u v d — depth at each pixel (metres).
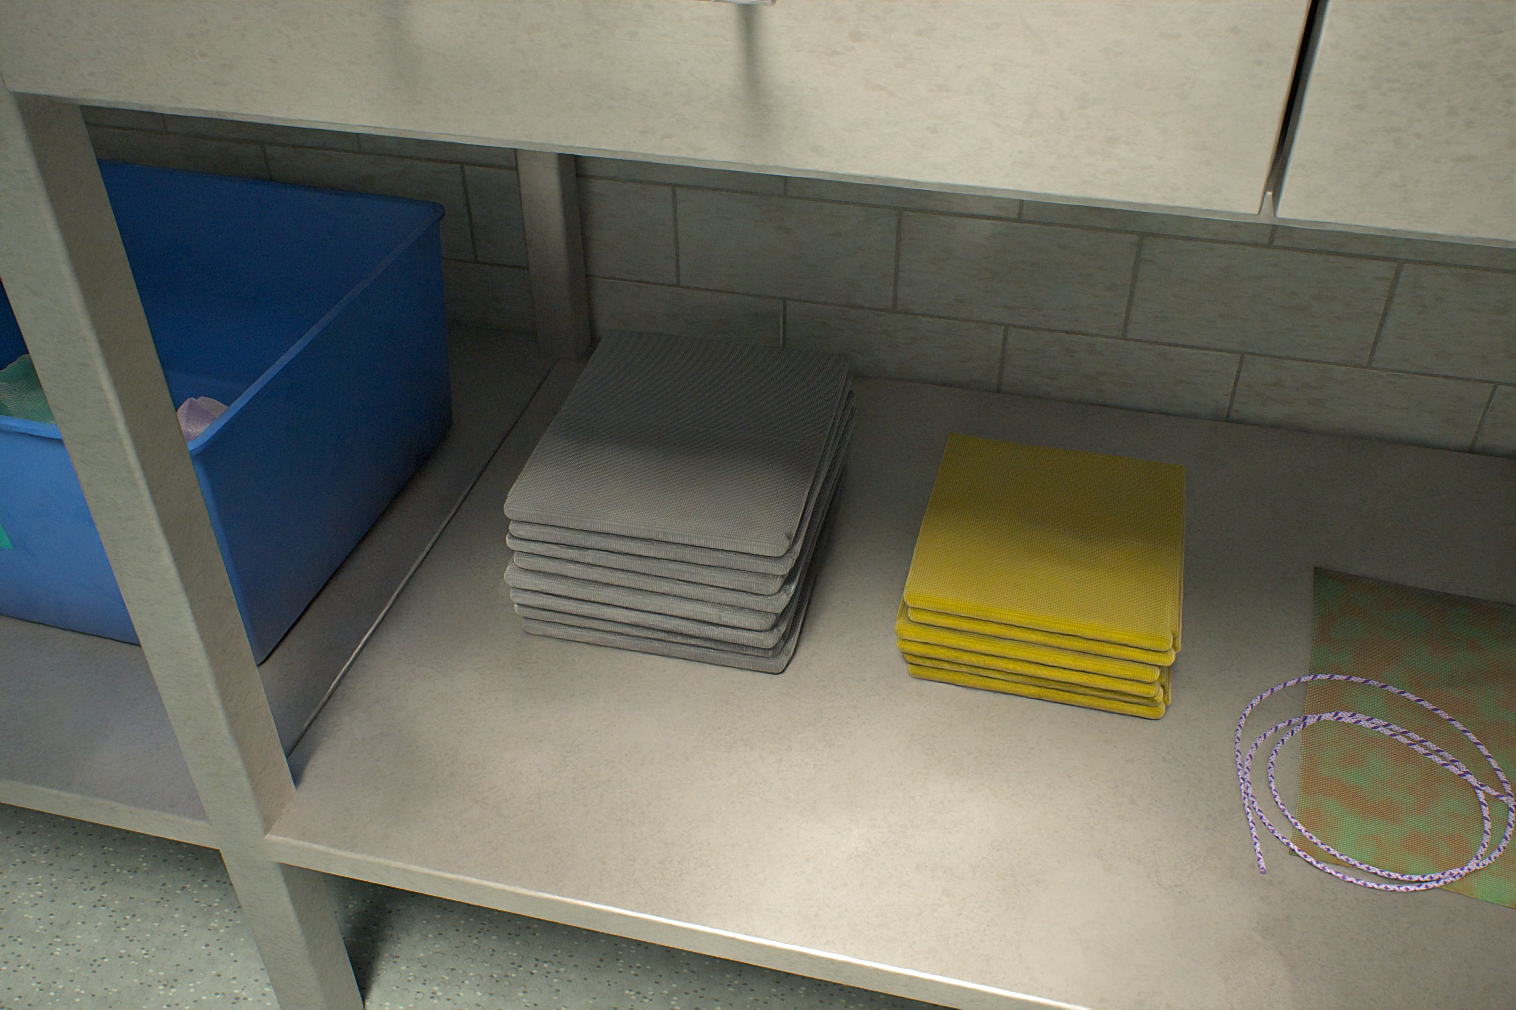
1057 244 1.152
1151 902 0.799
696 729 0.908
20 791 0.878
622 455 0.948
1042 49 0.440
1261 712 0.917
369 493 1.057
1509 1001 0.748
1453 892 0.804
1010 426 1.183
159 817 0.856
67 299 0.614
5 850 1.136
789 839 0.837
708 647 0.949
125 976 1.042
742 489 0.916
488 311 1.337
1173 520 0.961
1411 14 0.407
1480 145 0.425
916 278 1.202
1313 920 0.789
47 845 1.140
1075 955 0.772
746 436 0.965
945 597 0.898
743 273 1.242
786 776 0.876
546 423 1.191
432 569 1.038
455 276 1.321
